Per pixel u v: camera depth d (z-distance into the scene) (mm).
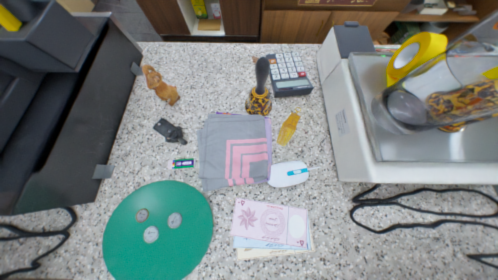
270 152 304
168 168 295
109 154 312
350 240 265
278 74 365
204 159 303
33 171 203
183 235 263
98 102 288
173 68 393
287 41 1344
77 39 231
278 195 289
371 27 1210
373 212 280
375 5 1057
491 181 205
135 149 318
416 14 1181
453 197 290
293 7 1075
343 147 271
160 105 355
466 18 1180
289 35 1286
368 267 252
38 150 211
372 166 211
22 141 215
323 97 365
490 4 1121
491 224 271
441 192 287
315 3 1047
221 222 273
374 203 280
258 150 308
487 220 276
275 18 1149
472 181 205
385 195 290
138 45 390
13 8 186
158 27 1458
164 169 305
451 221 270
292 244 260
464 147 208
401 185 297
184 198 284
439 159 198
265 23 1188
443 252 259
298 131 334
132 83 370
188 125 338
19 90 219
